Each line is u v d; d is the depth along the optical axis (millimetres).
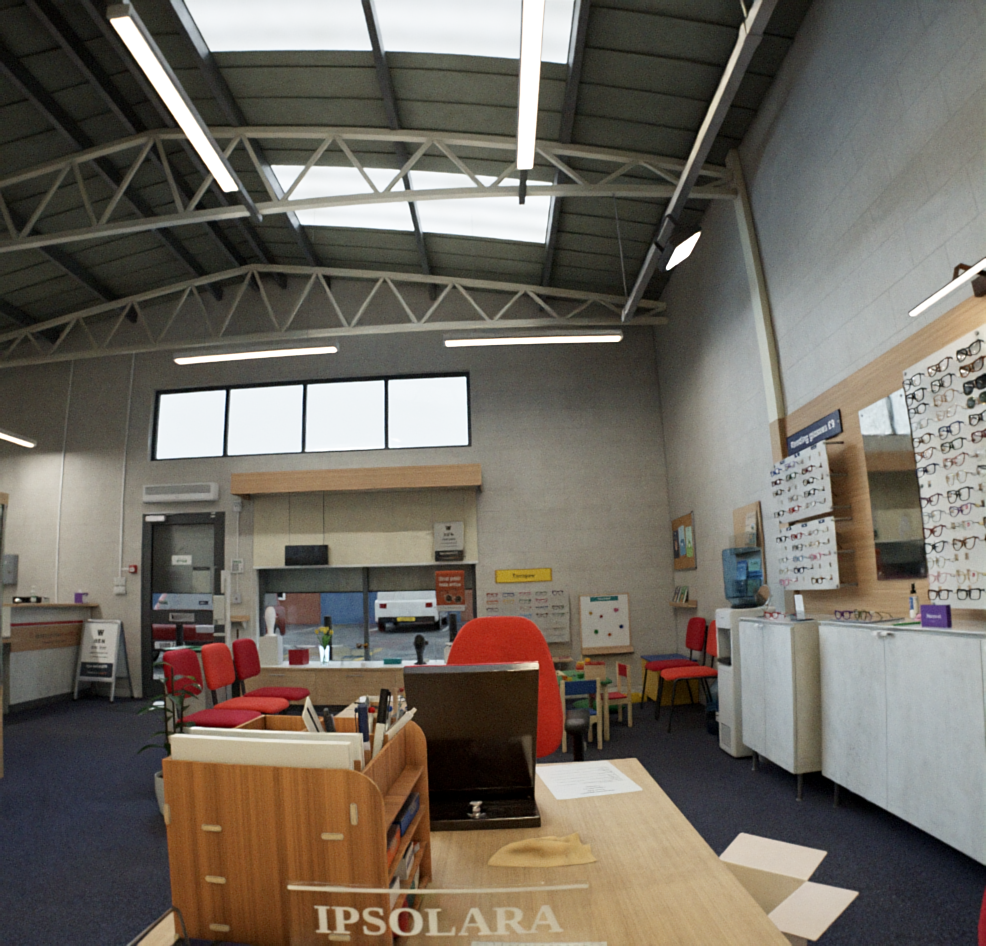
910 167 2417
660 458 7100
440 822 1126
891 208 2604
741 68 1972
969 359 2041
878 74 2531
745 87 3718
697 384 5841
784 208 3719
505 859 982
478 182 4366
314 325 7408
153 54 2690
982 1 1918
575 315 7378
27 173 4481
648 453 7111
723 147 4359
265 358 7355
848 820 2601
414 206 5488
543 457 7120
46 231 5540
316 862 635
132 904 2036
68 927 1845
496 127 4537
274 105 4443
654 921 741
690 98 3913
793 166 3515
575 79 3728
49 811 2924
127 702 6364
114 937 1805
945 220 2245
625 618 6822
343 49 3834
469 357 7313
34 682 5772
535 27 2722
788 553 3734
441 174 5195
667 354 6813
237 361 7356
